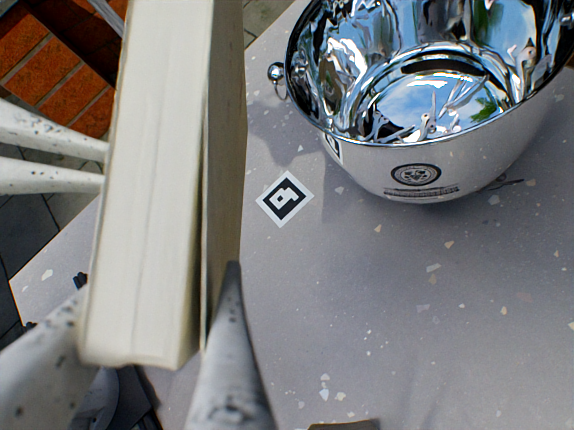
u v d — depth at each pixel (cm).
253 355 7.1
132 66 8.7
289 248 61.5
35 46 197.9
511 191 52.2
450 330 48.3
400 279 53.1
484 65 52.5
